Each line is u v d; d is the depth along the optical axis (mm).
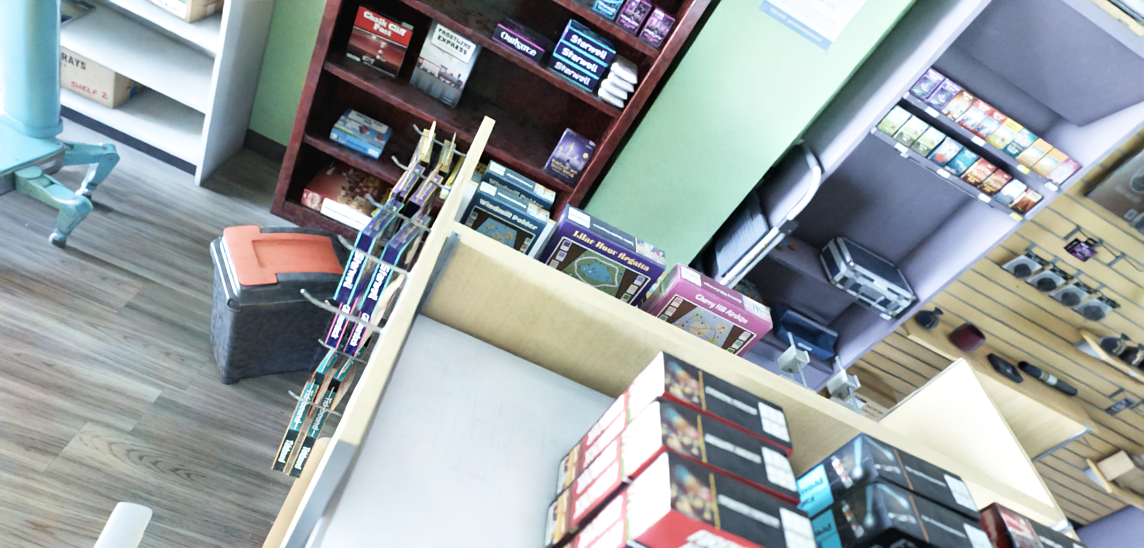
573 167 2417
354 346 1189
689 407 688
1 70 1892
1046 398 2967
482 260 893
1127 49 1948
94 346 1899
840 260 2590
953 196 2598
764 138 2293
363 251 841
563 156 2396
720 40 2101
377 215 889
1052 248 2746
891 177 2574
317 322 1997
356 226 2657
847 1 1989
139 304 2065
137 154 2520
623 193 2489
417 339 912
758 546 583
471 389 894
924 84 2068
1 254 1964
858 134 2190
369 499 709
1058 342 3051
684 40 2046
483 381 915
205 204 2504
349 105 2679
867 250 2795
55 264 2025
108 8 2505
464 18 2153
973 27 2059
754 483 643
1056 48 2025
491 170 1065
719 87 2197
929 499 781
